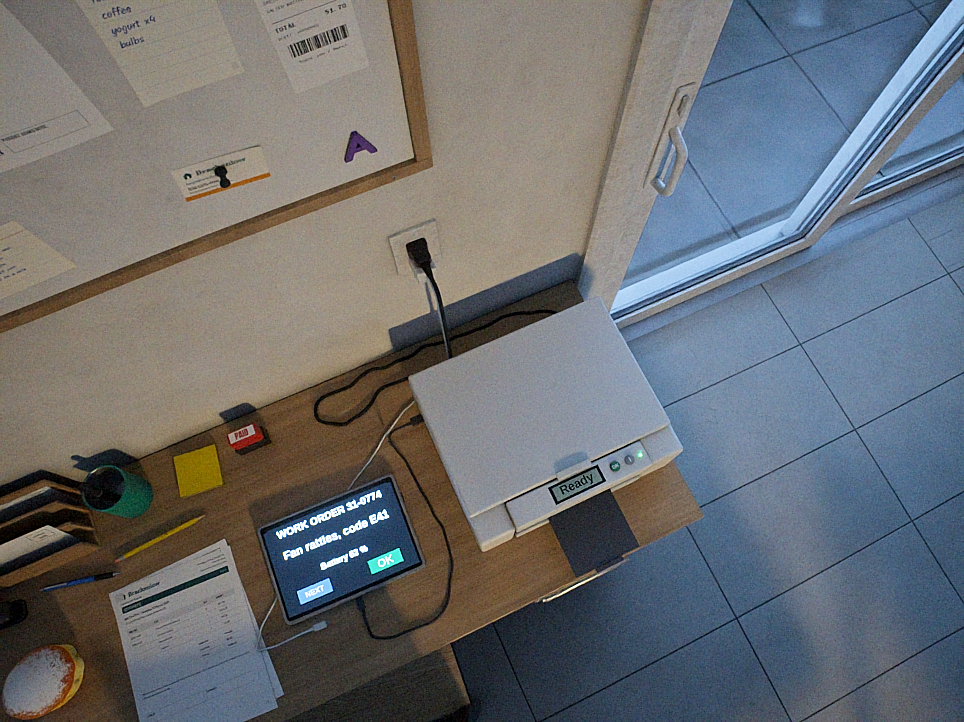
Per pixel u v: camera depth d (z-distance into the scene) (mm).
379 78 668
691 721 1768
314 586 1137
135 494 1136
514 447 1099
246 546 1173
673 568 1903
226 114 623
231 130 643
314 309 1026
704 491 1979
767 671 1813
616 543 1141
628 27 772
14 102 519
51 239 659
